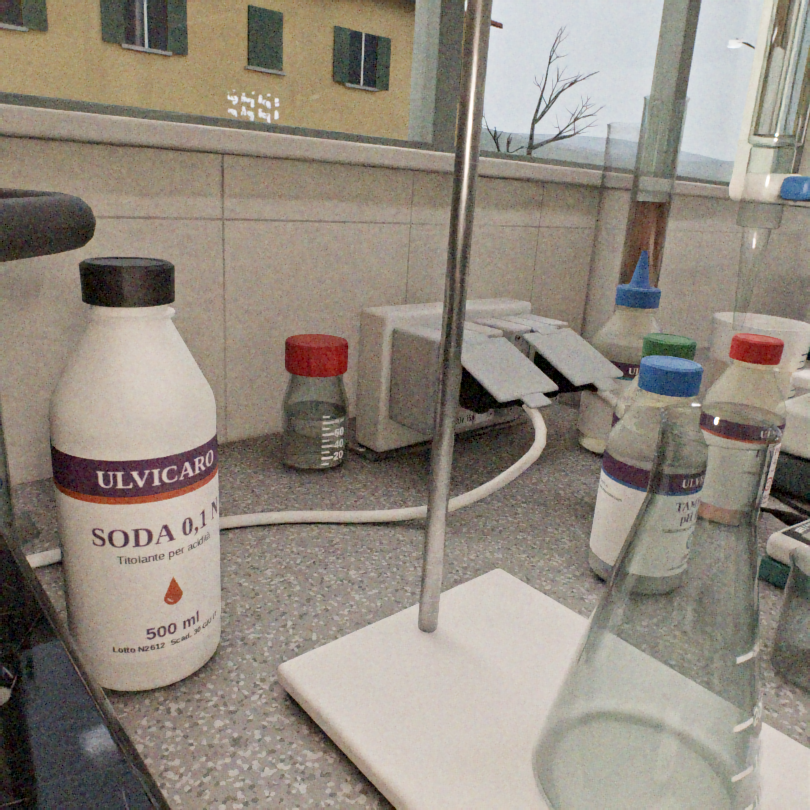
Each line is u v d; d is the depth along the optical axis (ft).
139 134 1.540
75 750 0.629
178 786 0.848
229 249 1.841
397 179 2.142
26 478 1.656
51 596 1.210
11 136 1.447
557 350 1.889
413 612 1.158
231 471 1.780
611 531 1.332
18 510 1.504
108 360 0.879
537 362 1.978
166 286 0.907
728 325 2.342
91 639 0.966
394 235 2.192
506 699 0.970
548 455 2.035
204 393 0.959
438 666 1.029
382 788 0.832
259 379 2.009
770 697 1.072
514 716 0.939
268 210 1.885
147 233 1.690
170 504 0.926
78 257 1.601
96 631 0.958
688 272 3.481
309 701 0.948
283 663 1.015
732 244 3.715
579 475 1.901
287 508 1.599
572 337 1.987
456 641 1.089
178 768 0.875
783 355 2.273
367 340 1.881
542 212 2.628
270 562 1.367
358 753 0.866
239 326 1.922
